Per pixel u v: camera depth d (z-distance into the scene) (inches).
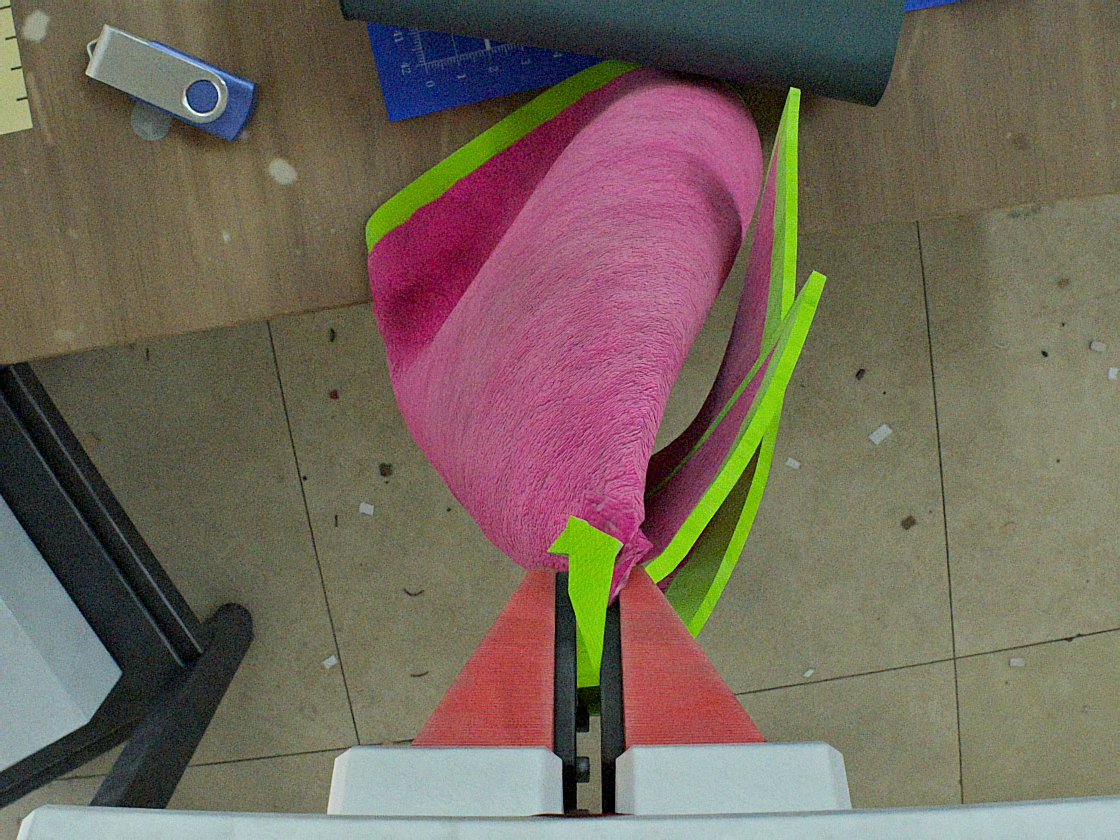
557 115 16.37
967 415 50.09
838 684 52.72
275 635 52.05
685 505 7.50
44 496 44.48
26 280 17.02
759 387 7.74
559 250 10.39
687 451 10.65
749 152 14.76
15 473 44.28
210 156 16.66
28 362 49.33
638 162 12.18
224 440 50.12
